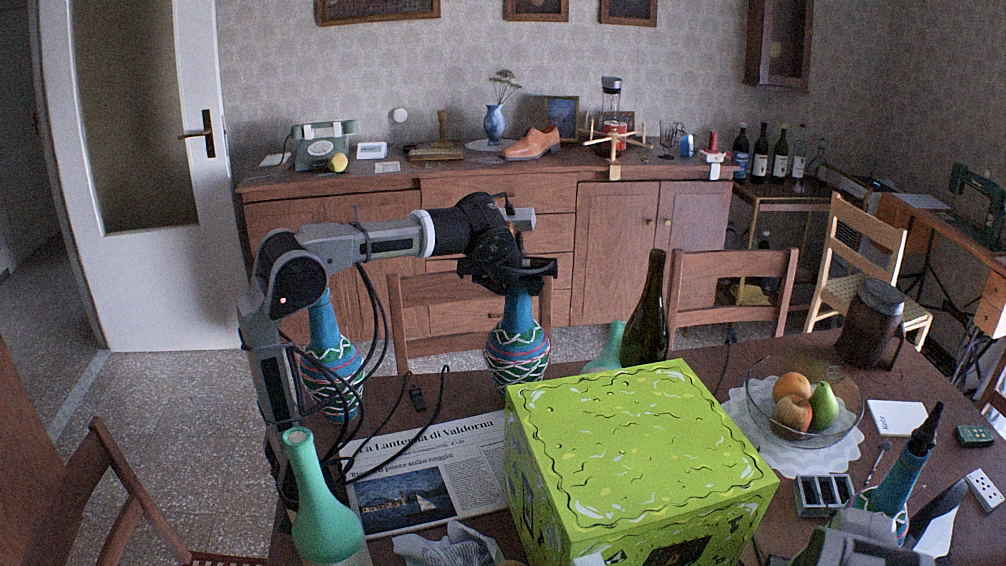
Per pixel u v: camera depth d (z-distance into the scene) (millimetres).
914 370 1034
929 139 2250
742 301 2519
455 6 2139
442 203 2036
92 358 2318
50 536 576
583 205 2114
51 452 1303
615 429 656
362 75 2217
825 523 712
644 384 733
